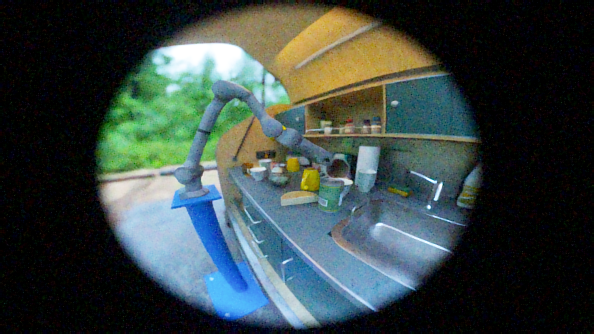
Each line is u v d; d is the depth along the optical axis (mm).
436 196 223
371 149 533
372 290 127
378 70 526
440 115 280
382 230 391
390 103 409
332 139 932
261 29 601
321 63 721
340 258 206
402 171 571
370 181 500
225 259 499
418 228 317
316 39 560
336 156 816
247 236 752
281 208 416
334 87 798
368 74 580
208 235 437
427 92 291
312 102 768
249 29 613
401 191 462
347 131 655
